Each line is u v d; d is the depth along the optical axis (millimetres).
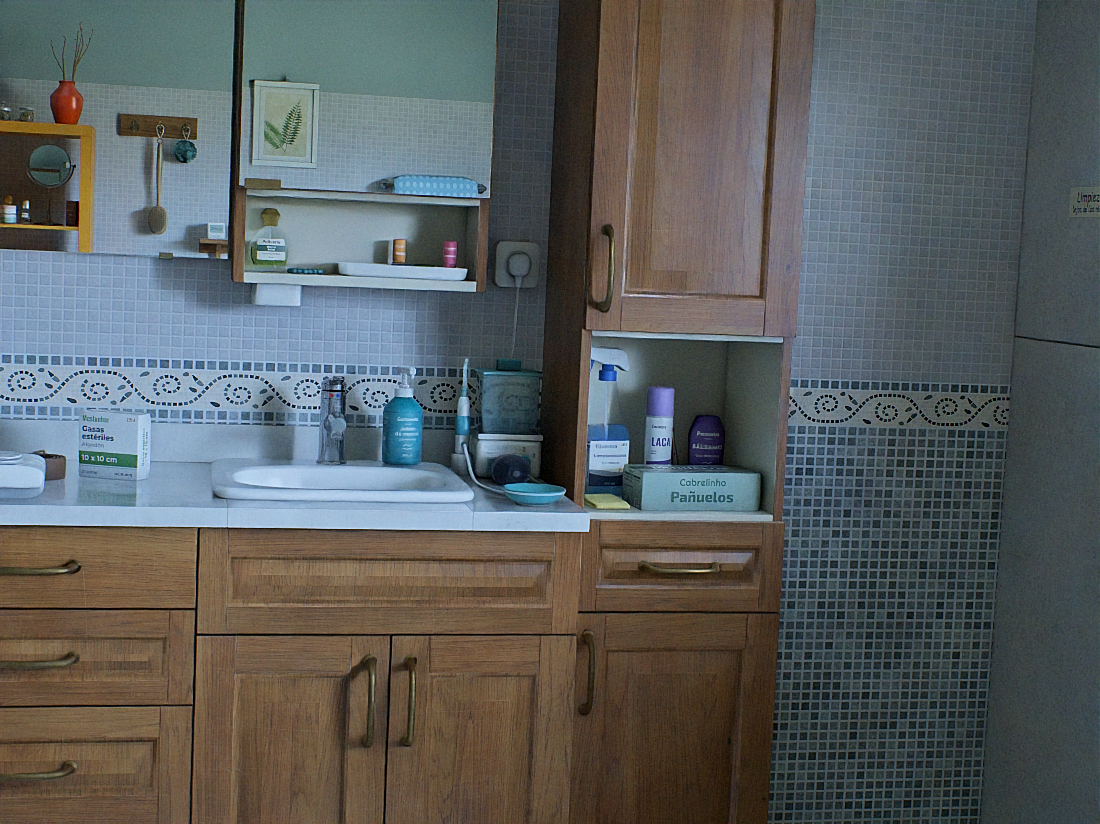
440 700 2773
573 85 3074
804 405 3390
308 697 2726
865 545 3446
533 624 2785
